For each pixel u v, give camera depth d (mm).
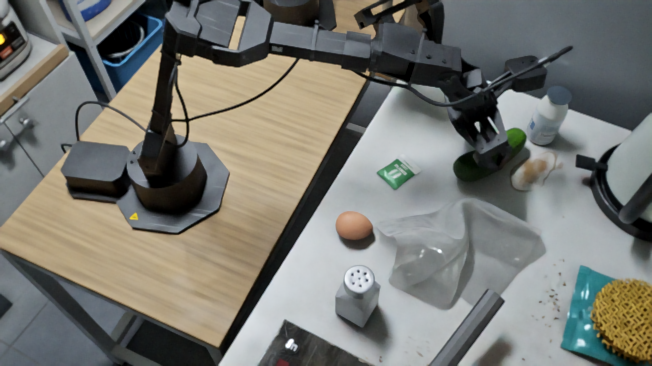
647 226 830
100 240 1002
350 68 736
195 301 937
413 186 896
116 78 2021
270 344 749
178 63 751
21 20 1746
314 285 802
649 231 825
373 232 850
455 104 736
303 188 1062
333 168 1988
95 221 1024
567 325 759
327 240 843
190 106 1179
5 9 1557
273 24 737
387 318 774
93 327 1371
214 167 1079
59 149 1881
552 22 945
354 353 747
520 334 761
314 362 736
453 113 835
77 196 1043
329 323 771
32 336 1652
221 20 719
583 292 789
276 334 757
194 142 1114
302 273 813
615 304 731
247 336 761
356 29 1311
